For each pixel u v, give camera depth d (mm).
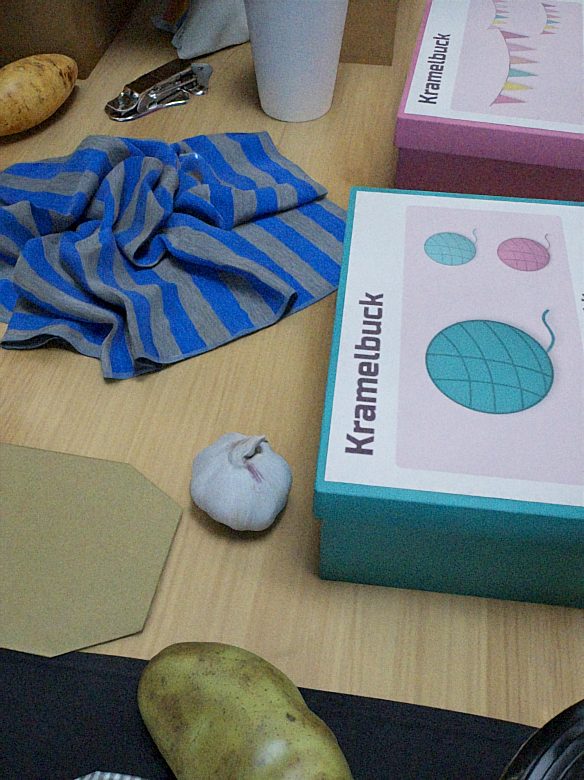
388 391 344
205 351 475
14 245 517
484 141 491
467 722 334
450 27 571
